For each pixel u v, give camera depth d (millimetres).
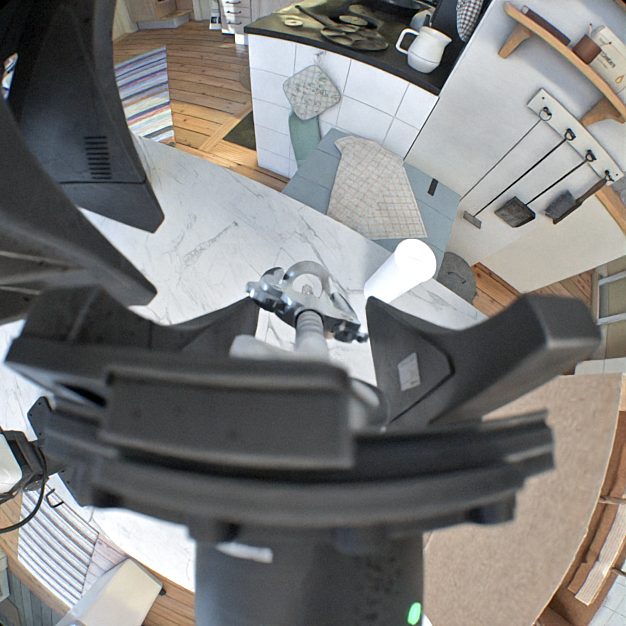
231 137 1370
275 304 124
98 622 369
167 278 383
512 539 130
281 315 127
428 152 817
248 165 1341
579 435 122
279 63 690
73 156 56
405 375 90
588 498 90
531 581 89
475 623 99
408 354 88
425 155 836
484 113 563
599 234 655
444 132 706
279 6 1162
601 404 112
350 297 410
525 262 1070
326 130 936
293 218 425
